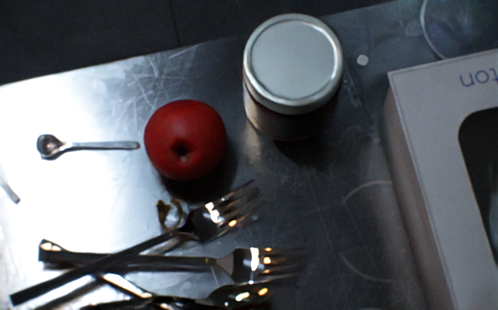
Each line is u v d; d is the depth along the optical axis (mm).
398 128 816
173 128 843
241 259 873
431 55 926
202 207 886
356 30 933
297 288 869
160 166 855
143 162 899
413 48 928
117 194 891
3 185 889
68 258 860
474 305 761
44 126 908
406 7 939
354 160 900
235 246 879
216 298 863
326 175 896
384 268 873
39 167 898
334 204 889
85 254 862
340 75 832
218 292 865
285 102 825
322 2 1927
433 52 927
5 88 918
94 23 1915
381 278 871
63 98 915
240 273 870
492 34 932
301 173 896
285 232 882
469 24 935
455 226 777
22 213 886
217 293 865
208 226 881
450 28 934
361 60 925
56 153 901
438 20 936
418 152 793
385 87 918
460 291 764
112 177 895
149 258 862
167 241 880
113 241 880
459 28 934
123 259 857
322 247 878
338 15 937
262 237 881
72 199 890
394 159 866
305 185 893
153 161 859
